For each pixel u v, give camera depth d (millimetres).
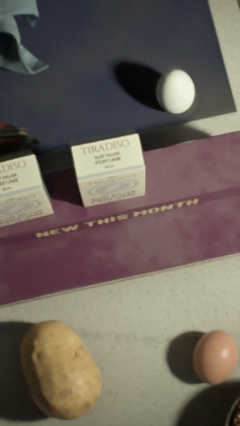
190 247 948
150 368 951
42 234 933
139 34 1030
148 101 1012
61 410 884
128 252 948
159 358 953
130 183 859
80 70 1022
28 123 1010
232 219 953
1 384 951
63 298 969
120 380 949
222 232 950
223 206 956
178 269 967
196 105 1010
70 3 1040
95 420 941
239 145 929
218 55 1022
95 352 956
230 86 1014
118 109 1011
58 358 888
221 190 921
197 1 1037
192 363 951
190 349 954
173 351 954
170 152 929
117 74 1020
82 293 970
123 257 947
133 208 918
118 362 953
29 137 1006
